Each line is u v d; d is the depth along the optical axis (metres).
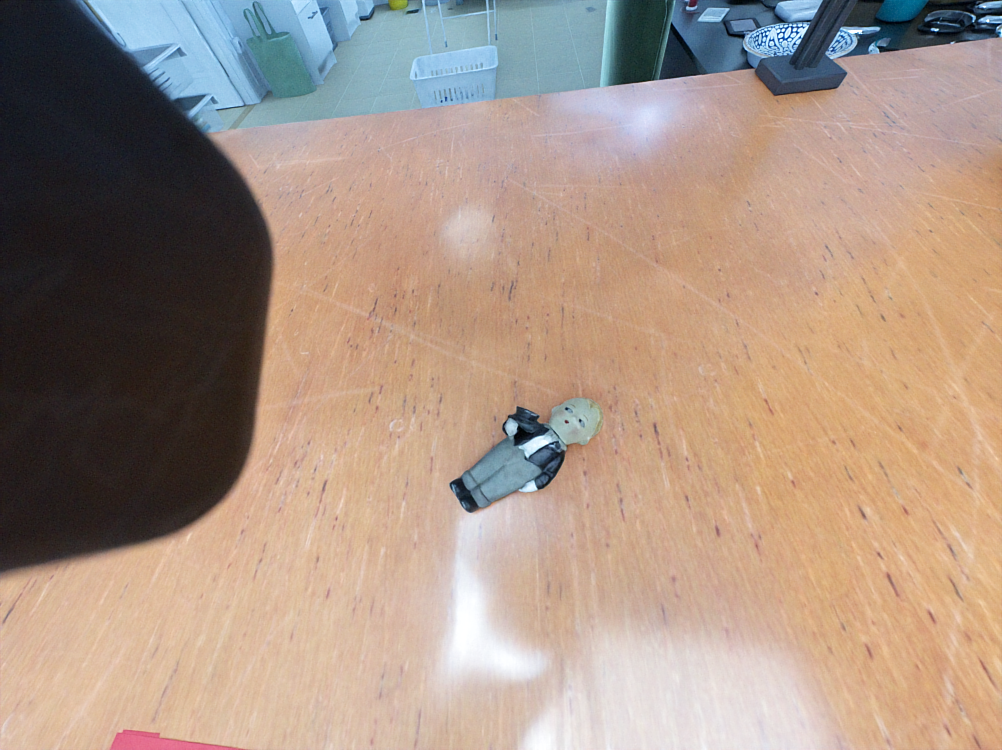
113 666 0.150
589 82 2.314
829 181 0.256
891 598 0.132
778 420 0.171
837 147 0.275
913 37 0.665
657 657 0.131
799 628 0.131
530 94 2.325
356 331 0.234
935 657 0.123
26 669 0.153
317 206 0.318
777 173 0.267
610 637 0.136
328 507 0.174
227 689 0.141
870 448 0.160
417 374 0.210
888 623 0.129
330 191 0.329
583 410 0.160
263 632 0.150
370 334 0.231
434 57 2.167
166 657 0.149
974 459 0.153
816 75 0.311
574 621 0.139
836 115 0.297
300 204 0.323
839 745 0.115
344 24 3.263
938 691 0.119
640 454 0.170
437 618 0.145
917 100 0.294
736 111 0.319
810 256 0.222
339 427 0.197
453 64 2.195
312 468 0.186
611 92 0.366
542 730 0.124
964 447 0.156
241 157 0.387
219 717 0.137
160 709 0.140
